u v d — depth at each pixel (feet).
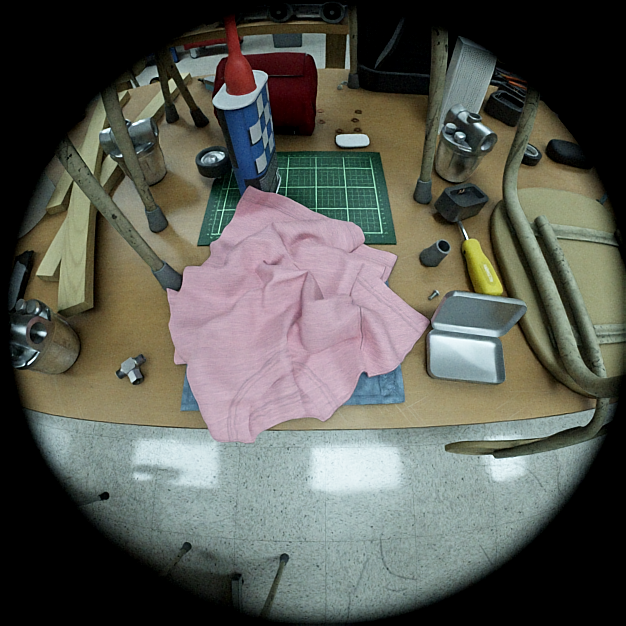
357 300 1.137
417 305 1.185
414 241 1.333
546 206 1.361
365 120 1.783
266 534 2.724
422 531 2.731
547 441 1.224
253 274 1.140
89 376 1.038
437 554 2.618
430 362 1.029
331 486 2.943
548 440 1.218
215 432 0.933
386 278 1.218
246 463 3.034
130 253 1.299
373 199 1.439
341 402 0.992
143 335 1.118
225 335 1.031
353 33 1.569
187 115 1.836
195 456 3.051
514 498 2.832
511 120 1.801
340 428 0.975
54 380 1.024
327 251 1.193
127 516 2.723
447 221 1.393
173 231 1.355
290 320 1.034
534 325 1.080
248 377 0.990
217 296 1.155
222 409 0.941
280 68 1.392
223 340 1.022
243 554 2.628
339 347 1.065
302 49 7.803
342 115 1.807
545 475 2.918
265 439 3.149
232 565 2.573
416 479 2.966
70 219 1.248
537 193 1.385
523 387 1.033
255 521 2.778
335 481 2.965
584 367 0.890
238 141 1.024
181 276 1.214
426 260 1.249
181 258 1.284
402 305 1.163
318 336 0.987
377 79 1.871
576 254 1.246
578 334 1.046
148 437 3.121
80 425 3.136
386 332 1.049
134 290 1.210
